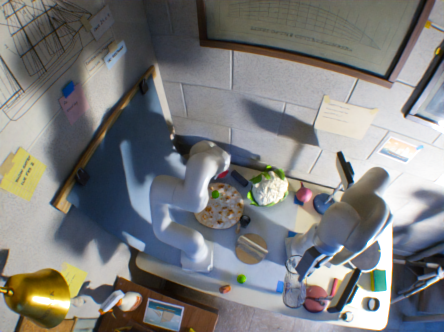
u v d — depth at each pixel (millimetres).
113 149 663
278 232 1007
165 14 633
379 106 654
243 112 902
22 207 407
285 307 835
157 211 684
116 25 544
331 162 970
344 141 842
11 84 320
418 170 799
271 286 884
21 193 397
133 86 700
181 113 1022
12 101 333
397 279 1451
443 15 340
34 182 428
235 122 965
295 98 762
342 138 833
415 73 507
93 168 592
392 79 544
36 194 441
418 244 1331
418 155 738
